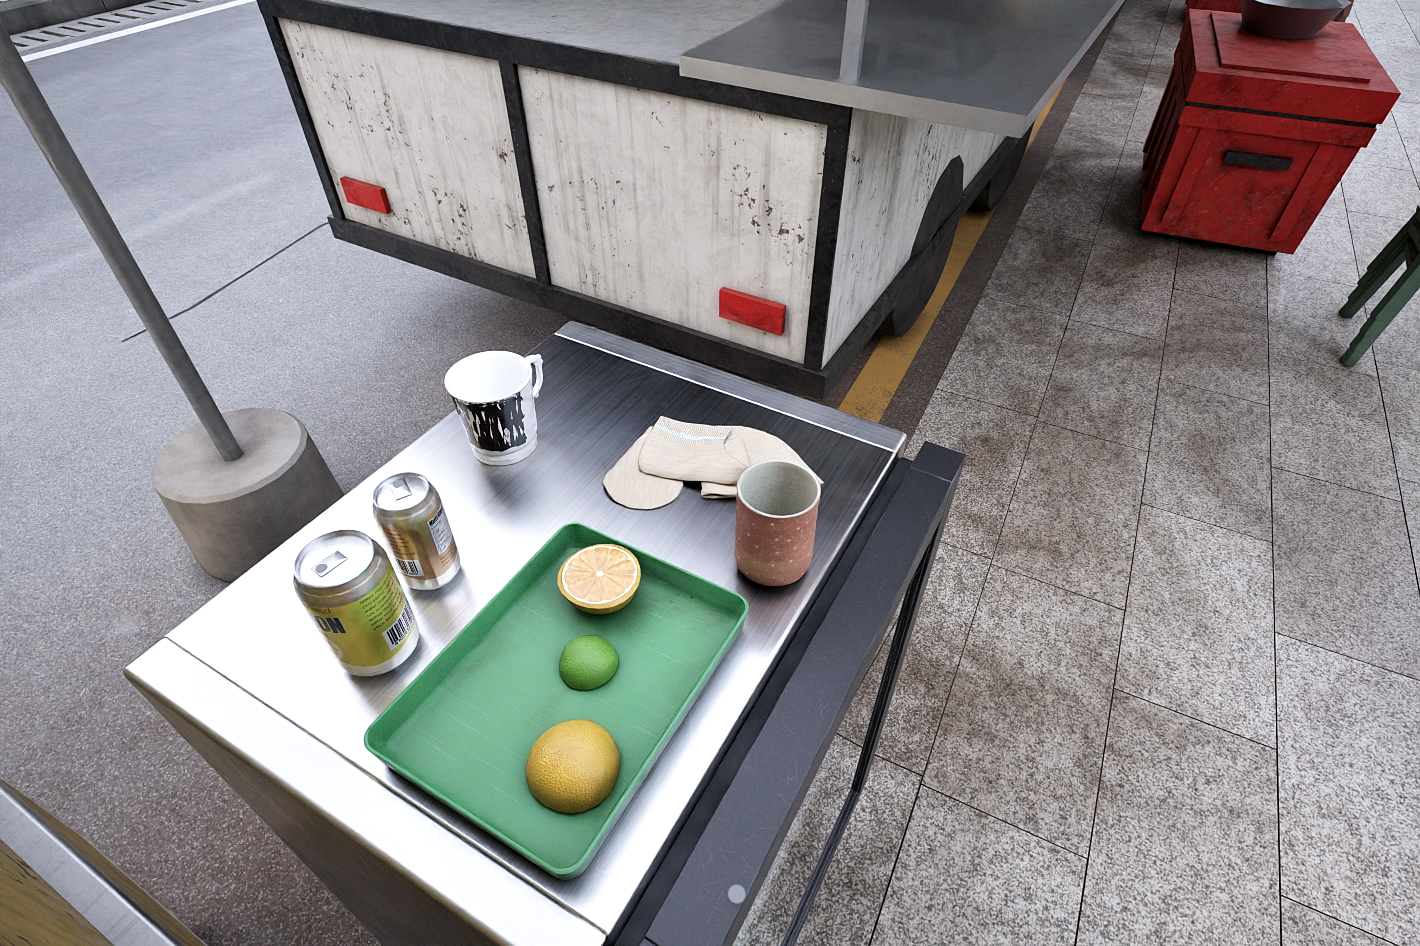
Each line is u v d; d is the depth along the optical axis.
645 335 1.973
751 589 0.684
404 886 0.541
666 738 0.556
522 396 0.756
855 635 0.654
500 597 0.645
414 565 0.648
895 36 1.563
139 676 0.620
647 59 1.551
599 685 0.607
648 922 0.507
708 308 1.840
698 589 0.662
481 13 1.795
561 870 0.486
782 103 1.432
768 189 1.570
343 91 2.012
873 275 1.894
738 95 1.465
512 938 0.486
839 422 0.850
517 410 0.760
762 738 0.587
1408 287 2.241
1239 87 2.557
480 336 2.539
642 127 1.629
